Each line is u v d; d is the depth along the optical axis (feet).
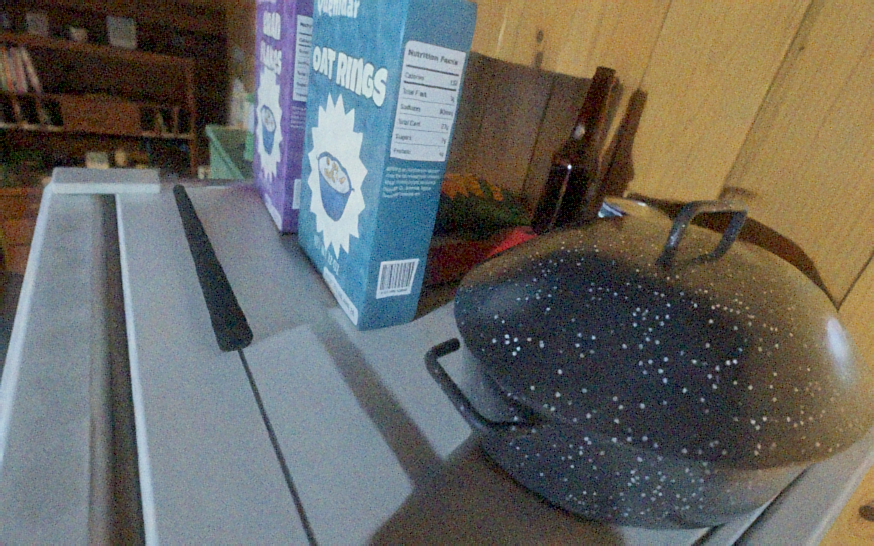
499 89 3.227
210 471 0.868
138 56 8.896
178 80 10.034
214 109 10.742
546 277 0.975
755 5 1.925
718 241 1.155
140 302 1.273
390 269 1.307
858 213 1.714
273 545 0.773
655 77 2.302
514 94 3.112
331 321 1.384
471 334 0.927
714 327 0.857
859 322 1.739
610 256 0.994
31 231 8.337
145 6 9.201
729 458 0.760
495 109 3.278
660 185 2.330
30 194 8.066
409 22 1.010
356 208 1.286
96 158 9.507
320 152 1.490
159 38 9.564
